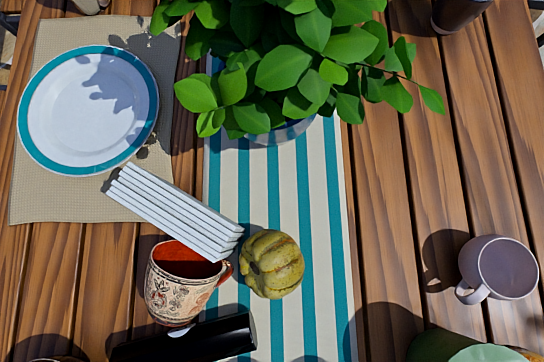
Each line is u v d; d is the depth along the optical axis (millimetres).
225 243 325
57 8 551
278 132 376
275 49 199
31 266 449
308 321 422
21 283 447
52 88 498
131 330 437
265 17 234
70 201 466
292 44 197
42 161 462
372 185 464
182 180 473
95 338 425
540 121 480
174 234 328
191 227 329
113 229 458
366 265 438
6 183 479
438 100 217
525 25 519
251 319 402
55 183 474
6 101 511
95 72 511
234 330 377
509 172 463
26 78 520
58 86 502
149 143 484
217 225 326
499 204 452
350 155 495
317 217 453
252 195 464
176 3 218
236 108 247
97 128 489
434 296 426
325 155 475
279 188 465
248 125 249
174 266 428
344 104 234
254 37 221
